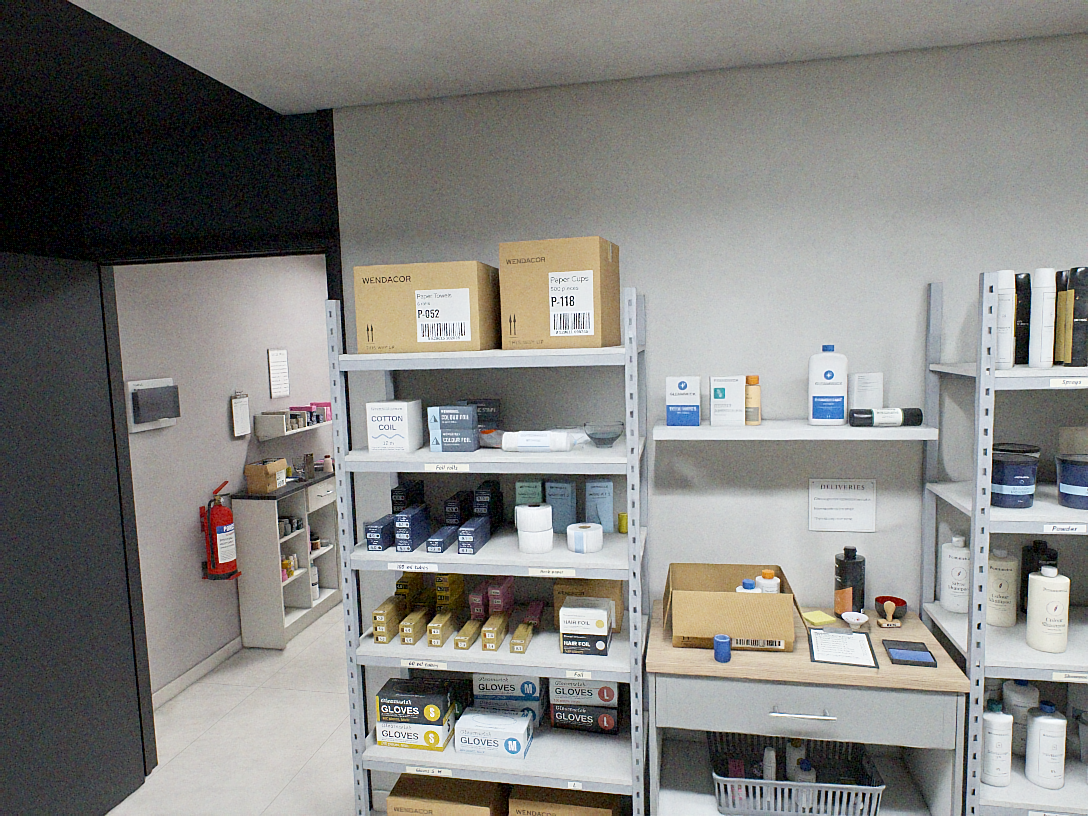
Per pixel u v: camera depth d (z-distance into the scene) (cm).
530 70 219.1
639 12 181.6
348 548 217.3
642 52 207.6
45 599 251.8
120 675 283.4
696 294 231.6
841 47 208.3
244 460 430.2
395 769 222.5
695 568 228.4
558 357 198.4
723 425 218.6
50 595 253.7
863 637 208.5
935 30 198.2
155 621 357.6
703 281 230.8
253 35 188.4
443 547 216.8
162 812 277.4
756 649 202.9
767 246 225.8
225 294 413.8
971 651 185.1
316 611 464.4
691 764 232.1
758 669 192.5
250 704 358.4
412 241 248.6
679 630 202.6
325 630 447.5
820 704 191.5
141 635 300.1
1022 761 204.4
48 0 166.2
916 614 228.8
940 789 197.5
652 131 228.9
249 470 414.0
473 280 208.7
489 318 222.3
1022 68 206.9
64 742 258.9
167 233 269.3
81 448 266.4
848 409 215.6
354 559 217.7
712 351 232.6
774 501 233.8
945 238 215.6
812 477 230.6
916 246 217.4
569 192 236.2
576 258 203.0
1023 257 212.0
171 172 266.2
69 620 261.1
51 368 254.5
